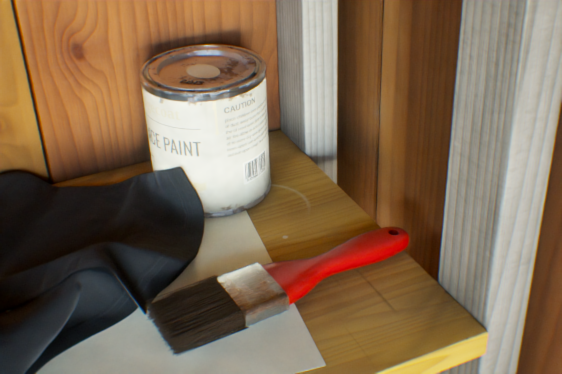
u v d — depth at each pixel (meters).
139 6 0.726
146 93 0.669
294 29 0.752
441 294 0.603
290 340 0.563
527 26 0.453
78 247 0.667
